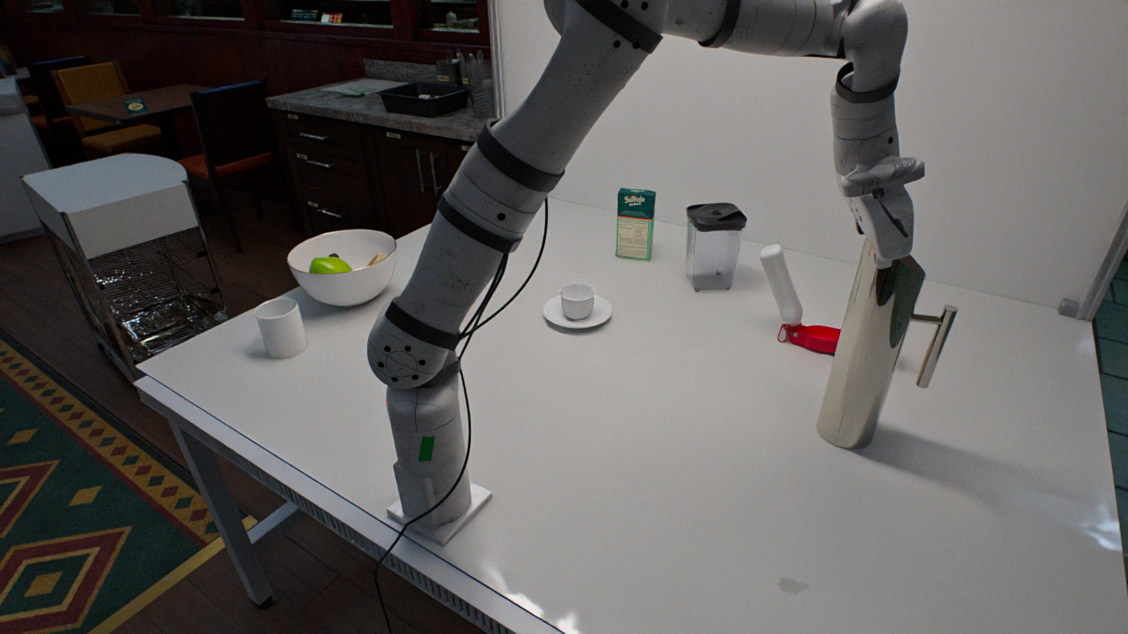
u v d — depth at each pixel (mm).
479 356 1236
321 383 1169
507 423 1061
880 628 728
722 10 595
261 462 994
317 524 1866
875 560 810
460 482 848
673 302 1405
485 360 1224
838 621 738
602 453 994
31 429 2253
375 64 3164
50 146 5778
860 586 778
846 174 766
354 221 2928
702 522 871
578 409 1090
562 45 526
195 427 1086
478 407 1100
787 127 1499
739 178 1624
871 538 840
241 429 1060
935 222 1410
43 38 5310
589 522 876
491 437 1032
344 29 3258
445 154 2405
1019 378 1137
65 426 2265
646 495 917
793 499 903
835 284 1464
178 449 2158
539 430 1045
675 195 1750
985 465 951
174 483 2011
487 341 1282
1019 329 1280
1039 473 933
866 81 672
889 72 673
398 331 680
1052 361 1181
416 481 815
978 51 1225
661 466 967
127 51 4580
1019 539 831
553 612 758
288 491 963
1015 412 1056
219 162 3329
